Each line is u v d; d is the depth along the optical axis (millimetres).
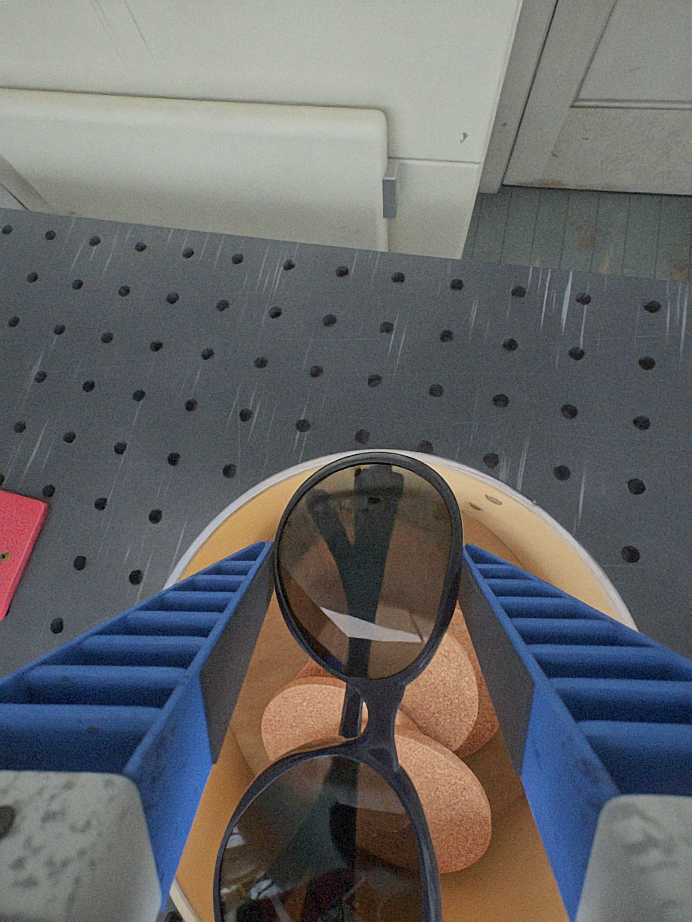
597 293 326
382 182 414
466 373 324
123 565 320
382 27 318
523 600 85
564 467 301
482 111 359
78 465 345
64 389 364
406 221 490
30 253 404
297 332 350
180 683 62
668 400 301
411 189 447
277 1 317
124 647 73
